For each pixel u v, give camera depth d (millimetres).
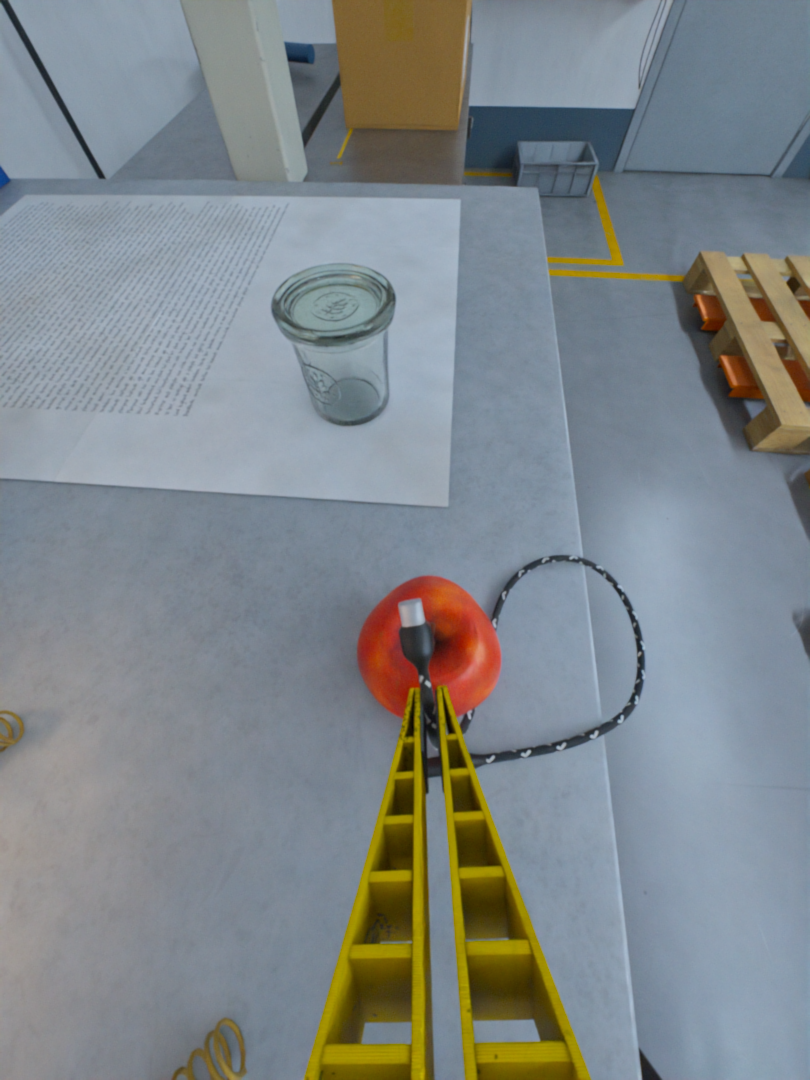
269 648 232
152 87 847
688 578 1082
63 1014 161
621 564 1106
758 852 796
